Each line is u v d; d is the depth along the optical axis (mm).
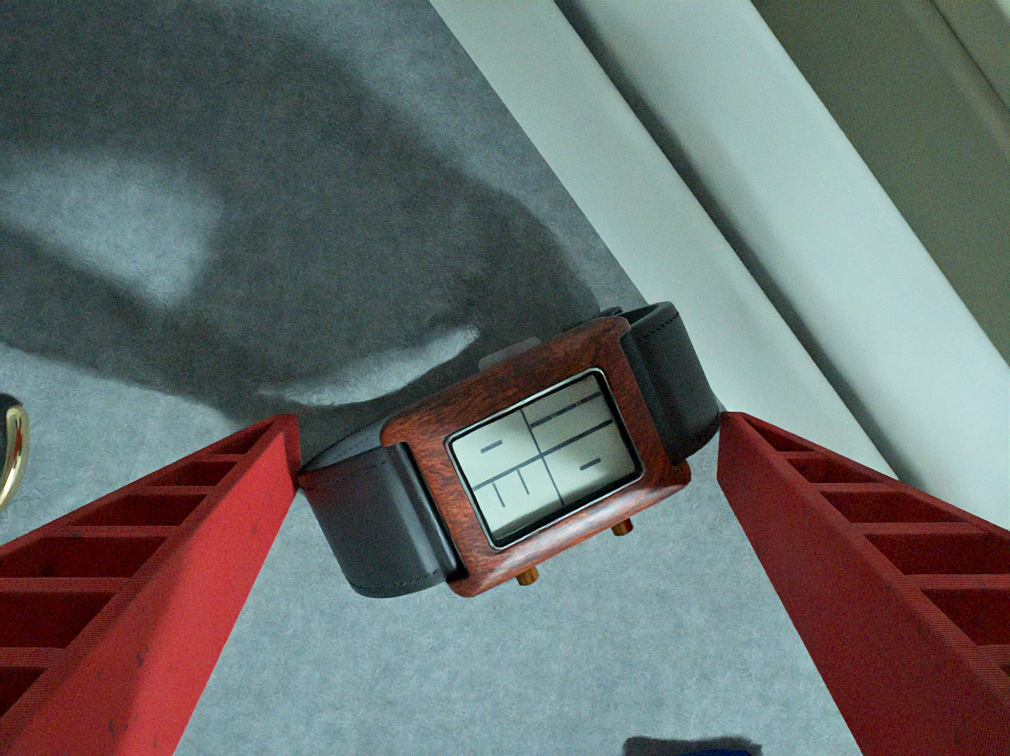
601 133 208
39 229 192
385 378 199
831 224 214
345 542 156
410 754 199
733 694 206
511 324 202
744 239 220
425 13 201
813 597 122
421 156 200
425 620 200
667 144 222
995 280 297
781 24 307
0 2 192
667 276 209
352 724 198
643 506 153
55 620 100
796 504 128
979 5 230
